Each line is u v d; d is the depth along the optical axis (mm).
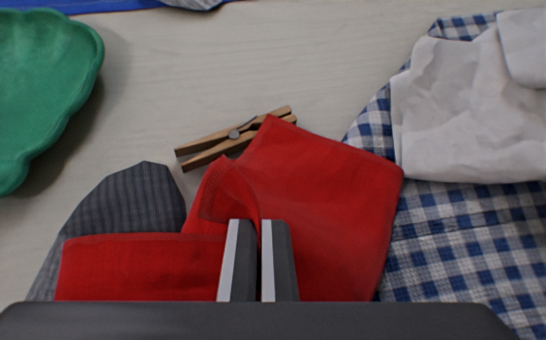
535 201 254
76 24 274
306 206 217
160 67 286
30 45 280
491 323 82
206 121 270
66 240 218
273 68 289
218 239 227
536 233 247
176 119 270
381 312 84
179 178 254
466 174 247
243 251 127
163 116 271
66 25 275
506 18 267
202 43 295
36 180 251
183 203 243
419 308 85
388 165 247
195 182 253
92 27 298
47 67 275
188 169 252
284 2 313
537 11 266
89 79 257
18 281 227
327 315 83
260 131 254
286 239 135
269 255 125
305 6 312
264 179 226
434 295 231
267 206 175
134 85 280
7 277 228
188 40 296
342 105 279
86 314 82
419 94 265
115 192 231
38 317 81
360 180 242
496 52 260
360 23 307
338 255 181
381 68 292
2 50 280
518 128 240
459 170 247
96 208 223
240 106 276
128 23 301
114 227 221
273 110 262
